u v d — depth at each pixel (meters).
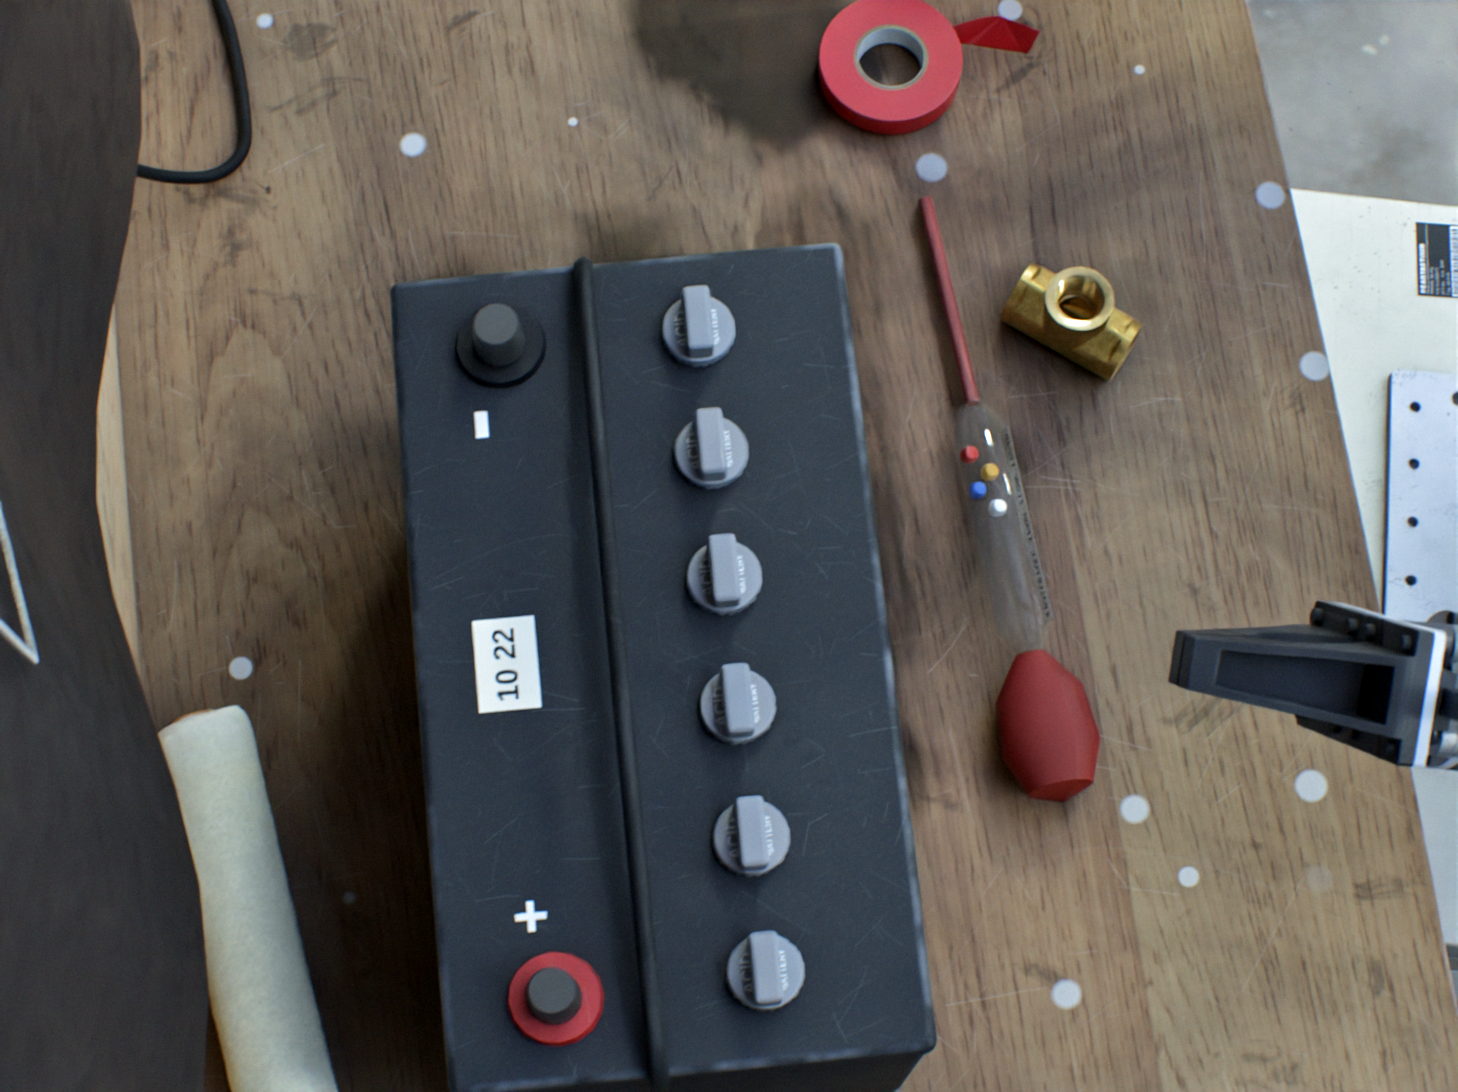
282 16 1.264
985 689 1.172
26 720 0.647
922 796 1.159
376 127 1.247
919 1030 0.940
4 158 0.771
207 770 1.118
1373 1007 1.132
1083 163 1.242
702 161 1.242
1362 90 2.130
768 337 1.012
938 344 1.217
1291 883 1.148
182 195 1.238
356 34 1.261
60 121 0.815
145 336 1.219
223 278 1.226
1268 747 1.164
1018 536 1.191
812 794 0.963
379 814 1.157
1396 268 1.579
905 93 1.234
